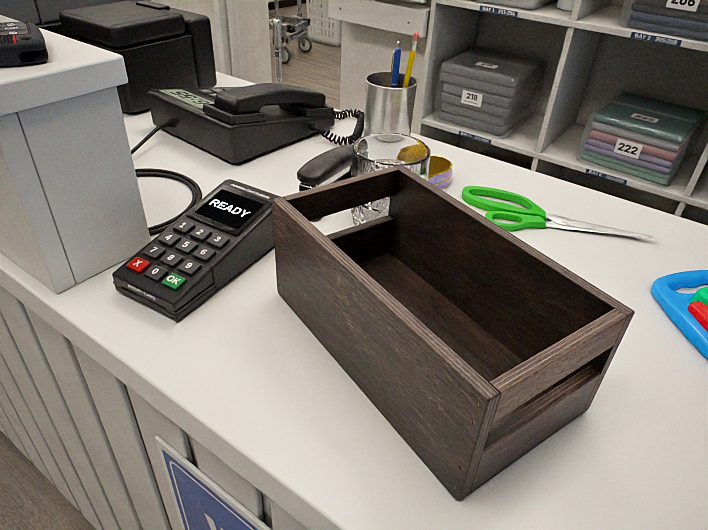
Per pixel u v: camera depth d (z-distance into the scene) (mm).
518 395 313
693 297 516
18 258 523
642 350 482
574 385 377
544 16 1597
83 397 659
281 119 772
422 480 368
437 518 346
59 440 898
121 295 509
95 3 944
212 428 395
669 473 382
